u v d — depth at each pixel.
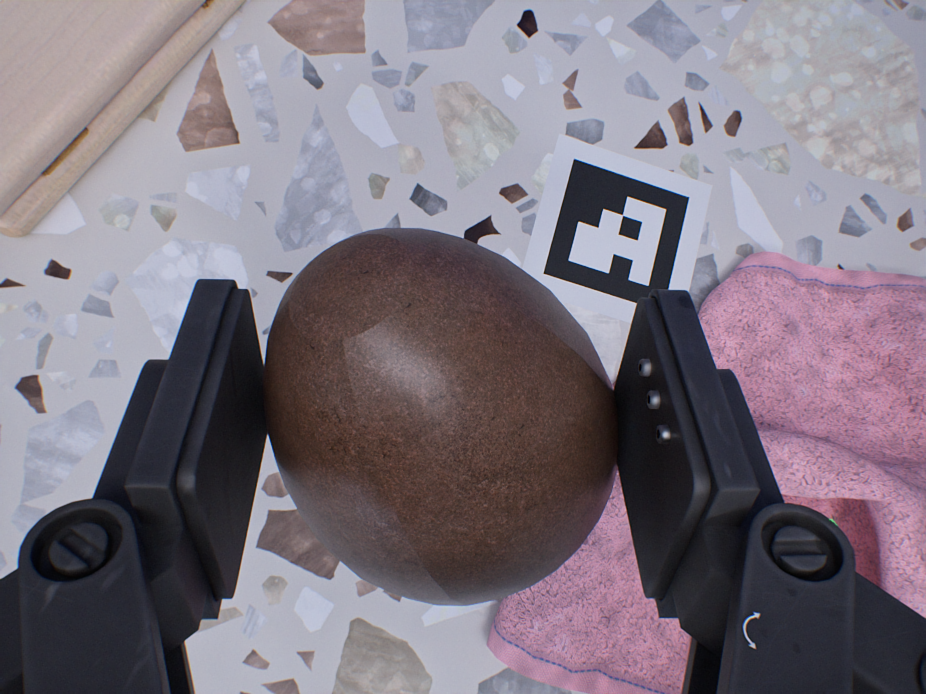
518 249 0.334
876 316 0.340
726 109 0.361
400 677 0.297
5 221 0.285
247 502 0.119
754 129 0.362
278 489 0.301
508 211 0.336
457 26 0.347
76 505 0.088
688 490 0.097
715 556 0.095
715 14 0.369
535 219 0.337
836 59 0.376
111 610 0.080
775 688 0.078
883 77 0.378
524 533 0.116
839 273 0.351
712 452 0.096
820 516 0.093
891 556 0.257
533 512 0.114
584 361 0.121
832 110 0.370
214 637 0.289
